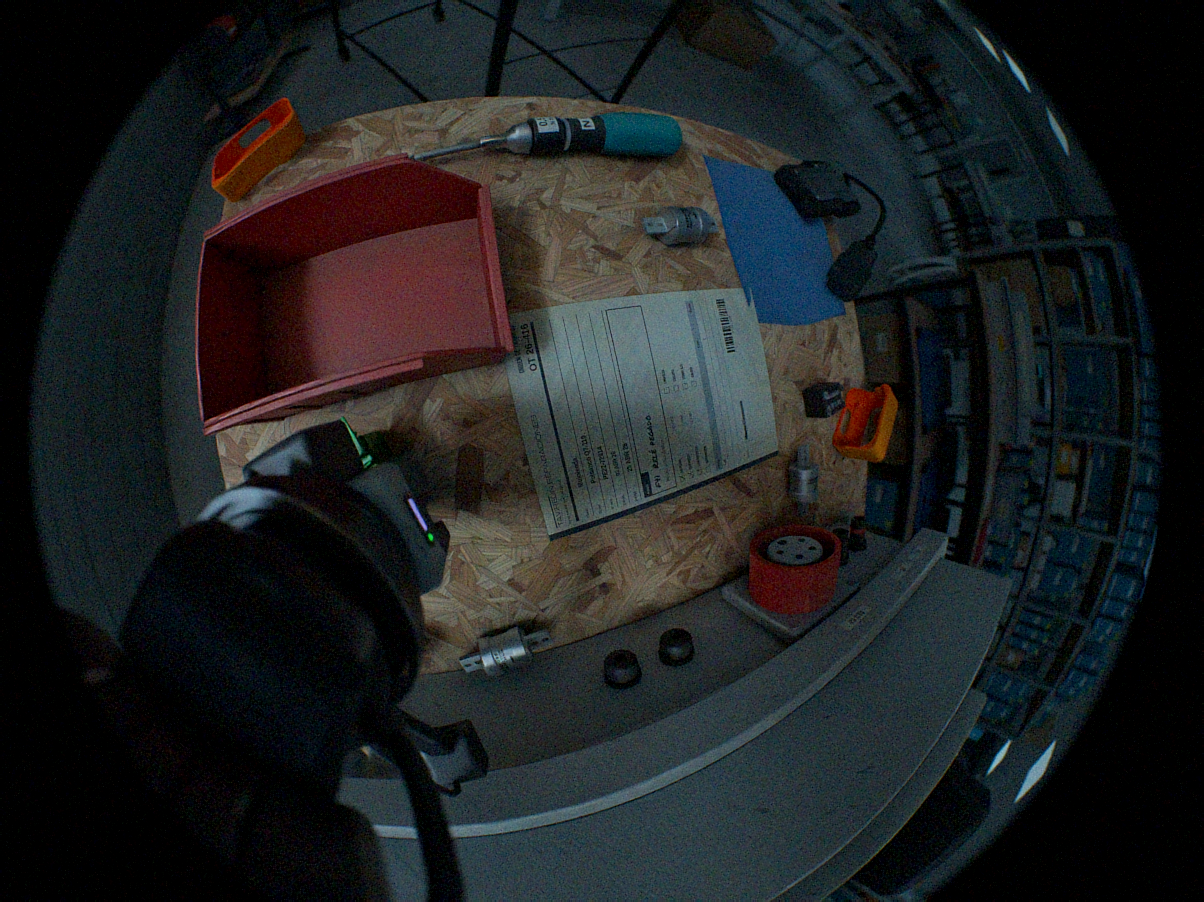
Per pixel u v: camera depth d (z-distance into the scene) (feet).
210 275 0.280
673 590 0.855
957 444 4.741
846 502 1.097
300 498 0.174
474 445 0.670
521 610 0.727
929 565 0.601
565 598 0.759
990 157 5.614
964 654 0.324
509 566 0.711
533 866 0.212
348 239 0.502
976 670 0.268
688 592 0.873
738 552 0.918
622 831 0.276
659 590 0.841
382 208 0.454
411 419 0.625
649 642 0.728
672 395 0.797
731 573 0.918
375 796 0.266
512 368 0.678
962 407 8.192
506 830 0.271
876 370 4.913
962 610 0.430
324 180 0.318
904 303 3.770
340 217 0.422
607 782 0.343
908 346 3.879
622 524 0.788
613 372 0.747
